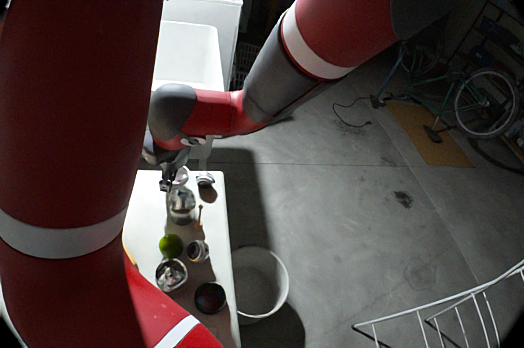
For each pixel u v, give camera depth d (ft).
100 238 0.612
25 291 0.562
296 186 5.973
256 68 1.041
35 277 0.555
